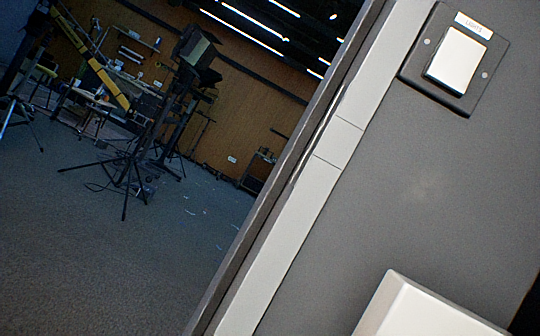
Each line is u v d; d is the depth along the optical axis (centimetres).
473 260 47.9
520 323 48.6
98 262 250.4
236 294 45.7
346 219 46.8
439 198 47.3
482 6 46.6
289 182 49.8
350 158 46.5
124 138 769.4
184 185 636.4
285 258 45.8
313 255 46.8
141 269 272.4
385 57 45.4
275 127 975.7
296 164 52.4
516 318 48.5
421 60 45.6
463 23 45.6
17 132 431.5
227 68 963.1
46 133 493.2
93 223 304.5
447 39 45.2
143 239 326.4
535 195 48.0
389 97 46.5
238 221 588.7
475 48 45.4
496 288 48.2
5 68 836.9
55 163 397.2
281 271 45.9
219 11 845.5
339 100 46.3
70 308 192.7
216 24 957.1
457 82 45.0
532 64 47.3
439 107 46.9
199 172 864.0
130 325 204.8
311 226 45.9
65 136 531.0
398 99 46.6
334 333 47.4
